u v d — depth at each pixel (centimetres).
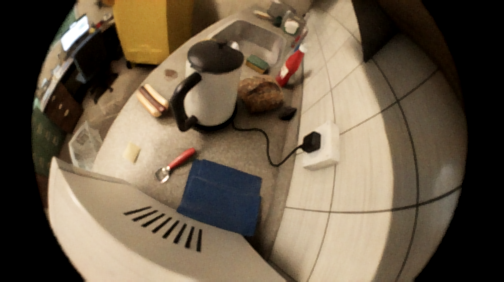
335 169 21.2
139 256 5.4
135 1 43.8
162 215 18.9
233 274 9.2
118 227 7.0
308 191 25.7
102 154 24.8
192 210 27.7
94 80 97.1
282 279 9.2
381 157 12.7
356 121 19.8
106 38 89.9
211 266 9.6
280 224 28.7
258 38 89.3
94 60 55.0
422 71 5.5
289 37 87.1
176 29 100.1
